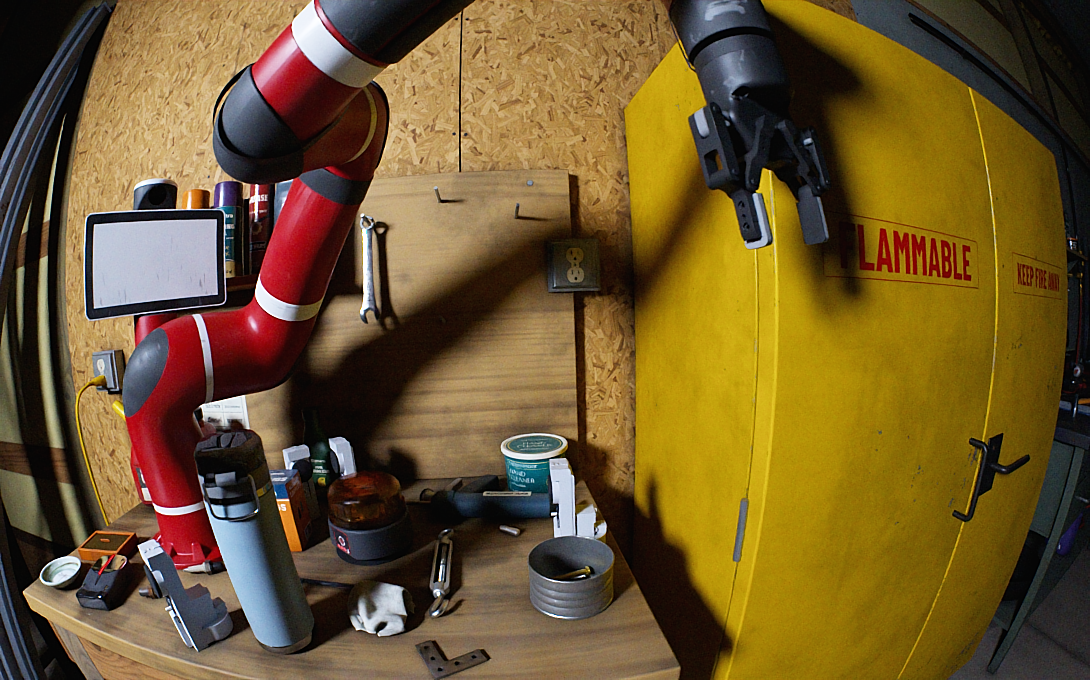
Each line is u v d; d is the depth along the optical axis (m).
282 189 0.698
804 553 0.491
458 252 0.850
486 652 0.415
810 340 0.445
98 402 0.788
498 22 0.810
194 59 0.703
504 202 0.847
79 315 0.746
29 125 0.447
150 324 0.489
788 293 0.433
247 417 0.834
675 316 0.712
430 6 0.233
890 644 0.581
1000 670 0.676
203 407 0.815
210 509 0.319
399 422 0.882
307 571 0.544
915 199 0.444
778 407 0.451
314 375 0.844
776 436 0.456
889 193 0.436
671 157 0.659
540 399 0.912
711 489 0.603
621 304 0.937
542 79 0.845
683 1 0.267
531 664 0.397
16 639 0.342
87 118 0.653
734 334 0.528
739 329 0.515
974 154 0.453
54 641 0.599
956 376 0.496
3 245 0.516
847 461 0.478
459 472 0.913
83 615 0.295
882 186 0.433
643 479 0.917
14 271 0.770
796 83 0.401
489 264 0.861
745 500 0.500
